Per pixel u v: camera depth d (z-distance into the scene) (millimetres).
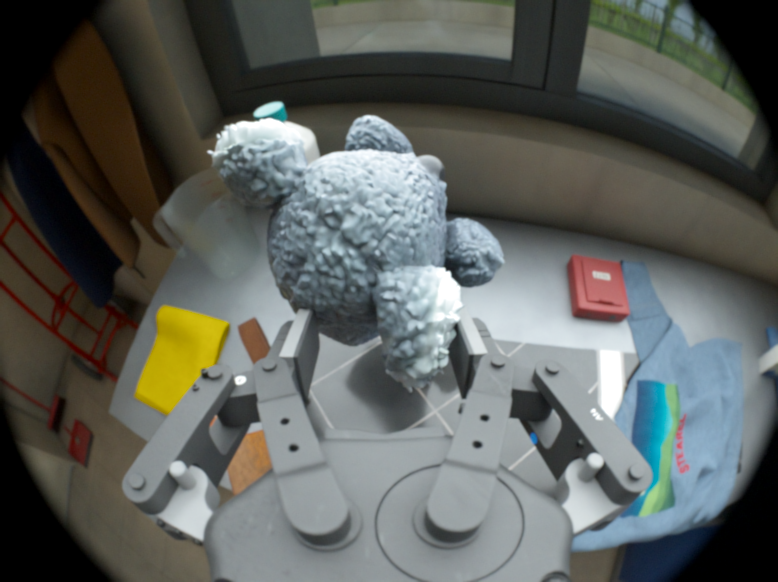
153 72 340
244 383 97
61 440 995
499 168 432
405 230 128
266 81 443
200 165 529
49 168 490
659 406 285
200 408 77
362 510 56
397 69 404
